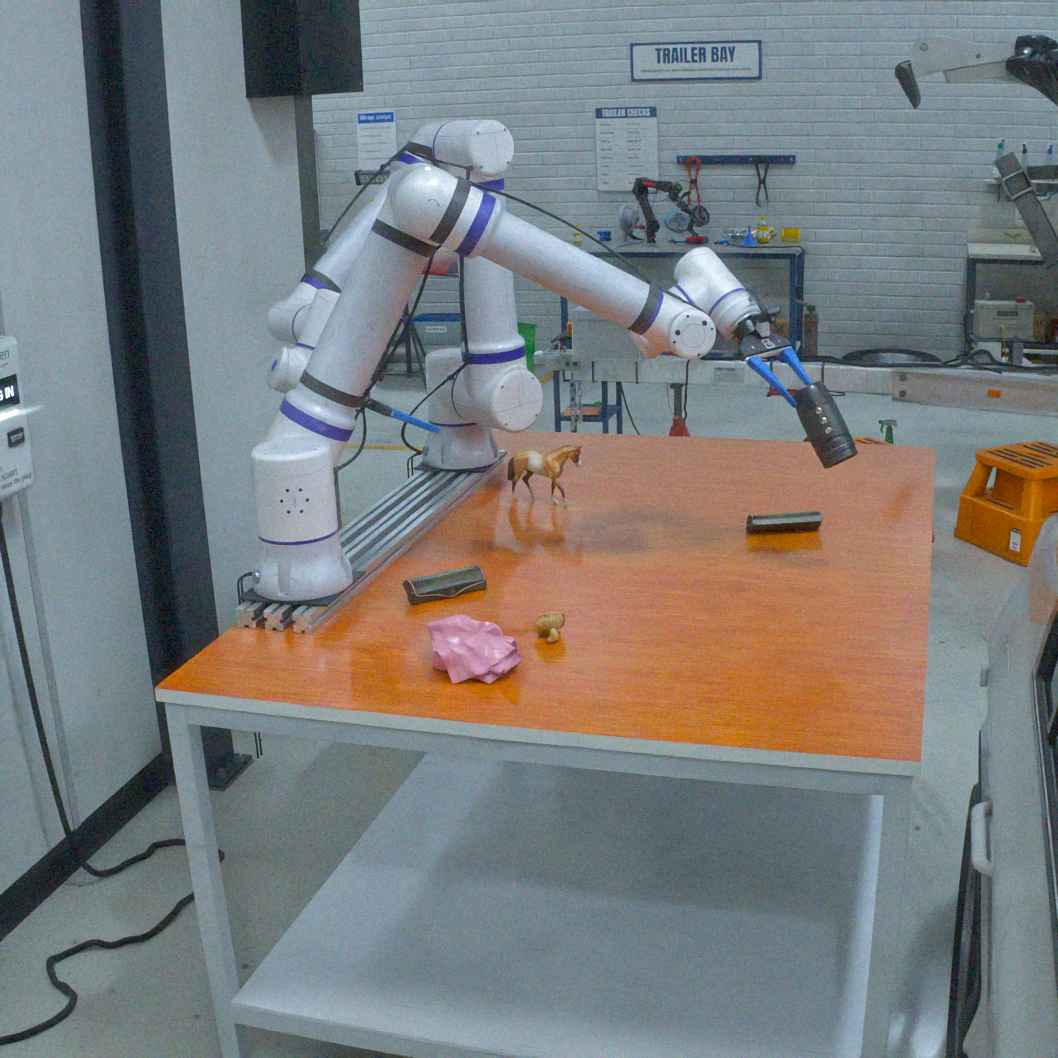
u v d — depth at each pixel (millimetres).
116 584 3644
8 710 3195
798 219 8959
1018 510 5484
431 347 9086
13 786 3220
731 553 2947
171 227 3567
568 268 2609
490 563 2945
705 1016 2485
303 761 4055
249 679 2397
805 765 2060
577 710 2234
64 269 3325
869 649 2419
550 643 2509
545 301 9618
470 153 3108
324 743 4167
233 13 4048
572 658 2439
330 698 2311
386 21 9305
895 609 2596
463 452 3497
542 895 2910
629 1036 2440
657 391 8777
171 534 3669
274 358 3045
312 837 3626
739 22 8665
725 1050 2386
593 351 6549
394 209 2579
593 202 9308
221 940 2532
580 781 3398
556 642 2512
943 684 4384
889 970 2138
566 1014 2511
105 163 3438
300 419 2733
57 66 3216
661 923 2789
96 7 3327
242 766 4000
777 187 8933
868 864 2960
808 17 8534
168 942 3158
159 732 3892
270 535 2625
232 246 4164
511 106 9256
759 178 8886
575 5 8922
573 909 2854
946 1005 2812
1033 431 7505
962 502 5733
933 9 8298
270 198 4386
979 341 6343
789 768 2080
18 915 3236
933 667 4517
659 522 3174
